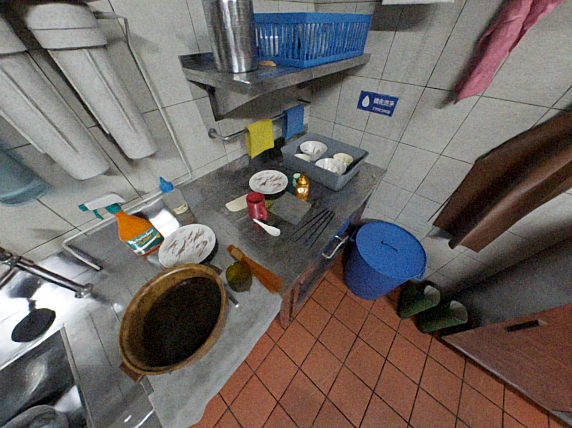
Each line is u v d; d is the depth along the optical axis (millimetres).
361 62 785
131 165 615
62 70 379
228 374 496
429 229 1143
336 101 1070
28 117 354
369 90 932
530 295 763
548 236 800
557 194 683
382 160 1092
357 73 924
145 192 690
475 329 936
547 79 587
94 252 646
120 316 554
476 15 606
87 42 356
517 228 856
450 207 986
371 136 1055
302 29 509
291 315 1162
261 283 623
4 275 426
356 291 1369
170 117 633
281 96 973
